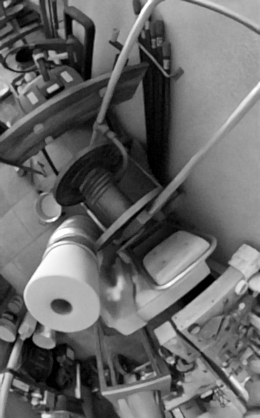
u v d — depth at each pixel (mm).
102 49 531
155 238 985
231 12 74
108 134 445
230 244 790
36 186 1020
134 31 198
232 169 487
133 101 724
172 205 711
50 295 349
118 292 725
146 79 466
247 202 507
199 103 414
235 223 646
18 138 367
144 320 556
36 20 423
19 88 654
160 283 591
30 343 1009
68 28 312
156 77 429
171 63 363
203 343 534
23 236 1038
